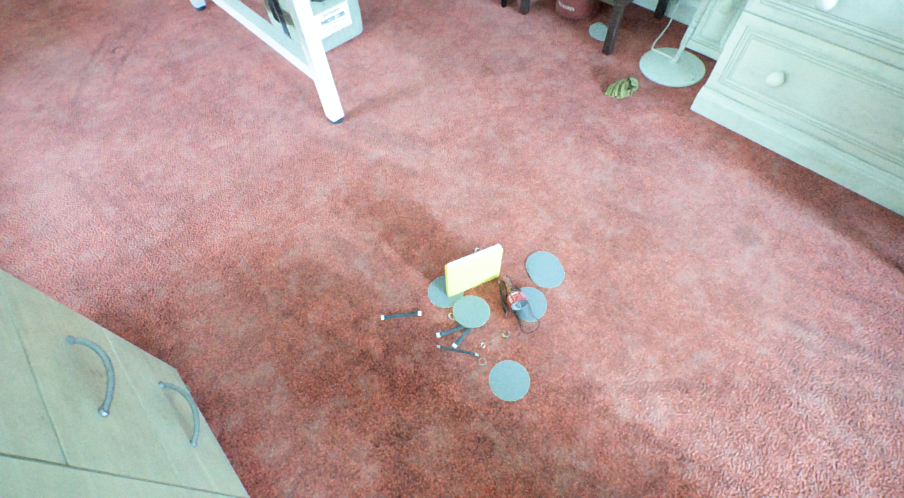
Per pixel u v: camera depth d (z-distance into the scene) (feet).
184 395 2.855
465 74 5.911
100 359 2.417
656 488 3.132
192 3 7.037
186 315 4.037
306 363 3.740
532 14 6.686
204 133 5.434
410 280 4.158
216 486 2.580
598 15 6.605
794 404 3.415
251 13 5.575
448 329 3.821
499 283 4.067
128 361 2.729
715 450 3.255
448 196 4.722
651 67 5.748
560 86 5.696
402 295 4.072
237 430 3.456
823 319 3.794
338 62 6.170
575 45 6.194
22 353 1.834
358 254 4.345
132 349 2.924
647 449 3.275
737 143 5.009
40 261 4.437
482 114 5.445
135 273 4.315
